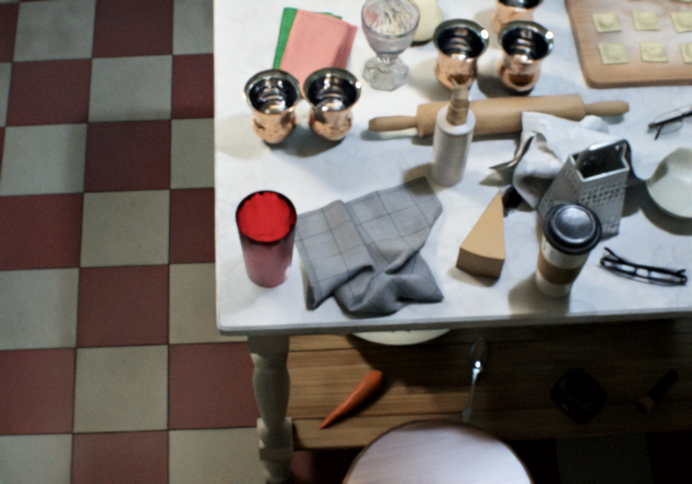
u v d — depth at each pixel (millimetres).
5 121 2985
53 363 2673
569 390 2400
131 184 2904
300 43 2057
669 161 1957
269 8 2118
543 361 2488
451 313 1839
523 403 2442
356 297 1822
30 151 2943
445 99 2032
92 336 2708
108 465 2562
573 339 2516
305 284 1856
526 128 1956
